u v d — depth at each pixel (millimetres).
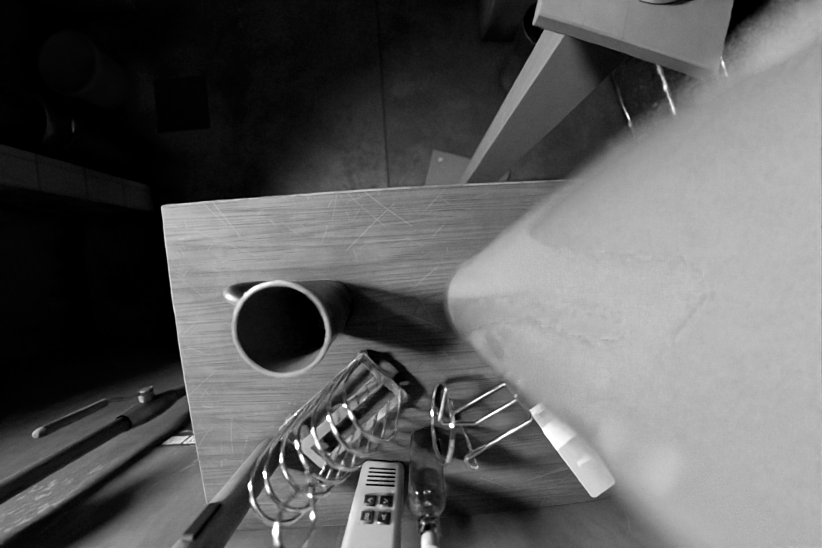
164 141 967
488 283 58
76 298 956
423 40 974
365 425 222
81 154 813
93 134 829
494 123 494
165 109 954
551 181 231
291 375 148
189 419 444
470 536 231
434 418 241
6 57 789
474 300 70
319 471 241
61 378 648
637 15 185
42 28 879
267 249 226
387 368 237
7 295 775
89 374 670
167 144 968
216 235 224
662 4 185
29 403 515
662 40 187
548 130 392
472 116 1000
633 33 186
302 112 978
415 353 237
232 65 957
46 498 282
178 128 962
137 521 254
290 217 225
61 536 238
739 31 668
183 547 139
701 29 187
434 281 233
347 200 226
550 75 287
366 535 170
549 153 1019
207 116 962
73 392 563
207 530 151
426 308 234
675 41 187
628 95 969
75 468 330
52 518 257
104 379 633
